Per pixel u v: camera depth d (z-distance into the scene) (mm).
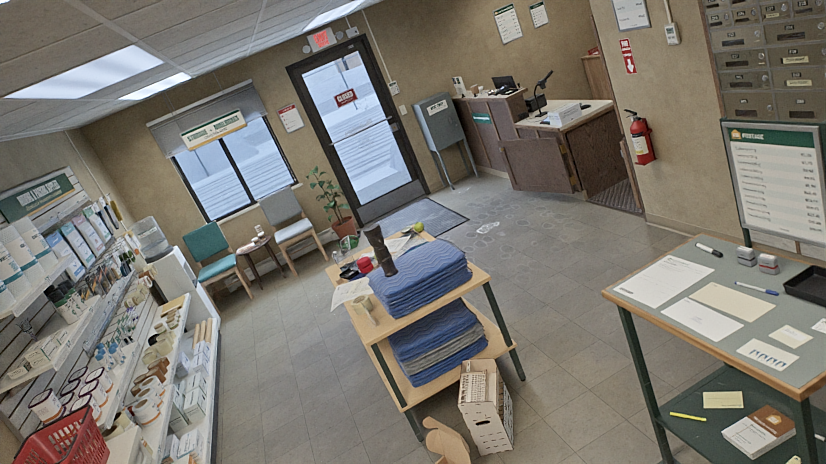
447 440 2718
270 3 2914
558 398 2988
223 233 6634
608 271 3939
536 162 5346
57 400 2658
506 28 7170
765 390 2147
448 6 6873
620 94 3924
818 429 1913
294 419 3786
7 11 1249
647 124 3810
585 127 5028
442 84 7074
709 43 3017
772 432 1942
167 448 3415
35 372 2495
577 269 4130
